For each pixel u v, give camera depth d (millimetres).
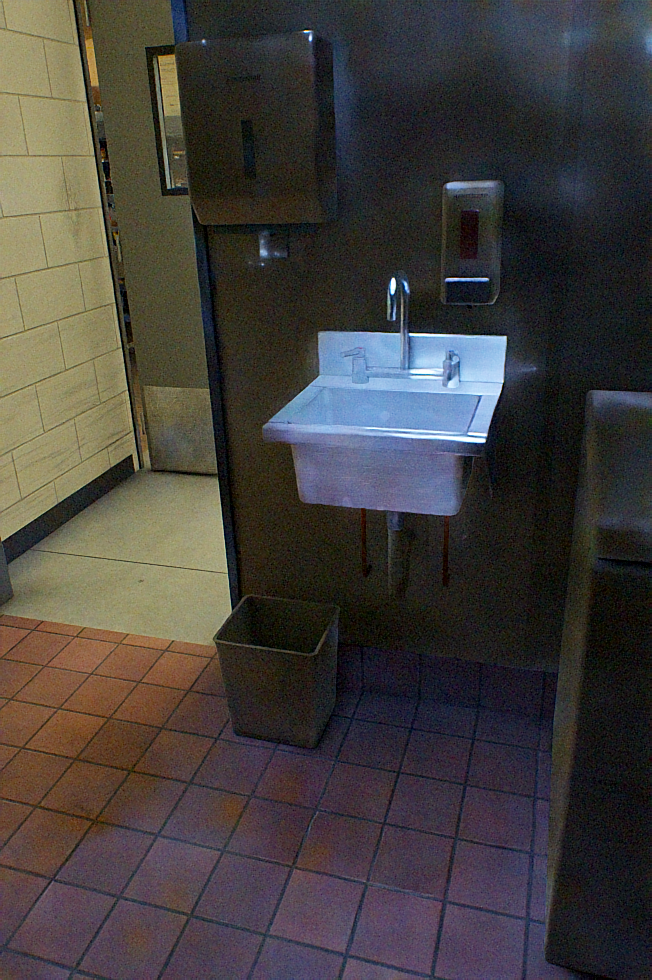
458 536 1838
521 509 1765
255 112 1463
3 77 2643
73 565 2844
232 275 1745
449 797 1741
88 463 3323
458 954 1394
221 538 3009
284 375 1805
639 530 980
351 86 1520
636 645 1048
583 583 1108
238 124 1481
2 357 2754
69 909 1508
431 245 1594
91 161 3168
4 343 2758
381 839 1639
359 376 1667
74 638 2395
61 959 1411
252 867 1585
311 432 1405
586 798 1172
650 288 1506
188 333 3366
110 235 3323
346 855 1604
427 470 1404
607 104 1407
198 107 1490
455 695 2016
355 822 1684
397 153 1544
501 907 1479
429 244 1595
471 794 1747
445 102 1483
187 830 1680
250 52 1424
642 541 983
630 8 1341
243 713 1912
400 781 1792
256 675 1842
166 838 1662
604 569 1020
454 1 1413
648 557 990
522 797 1733
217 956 1407
